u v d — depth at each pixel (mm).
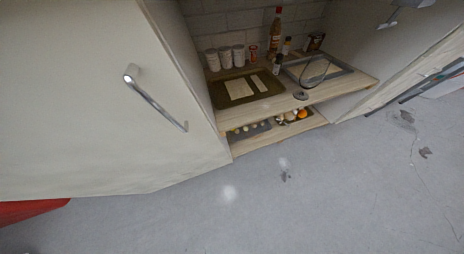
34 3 82
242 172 781
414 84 694
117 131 201
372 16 498
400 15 430
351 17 565
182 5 451
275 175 763
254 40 655
